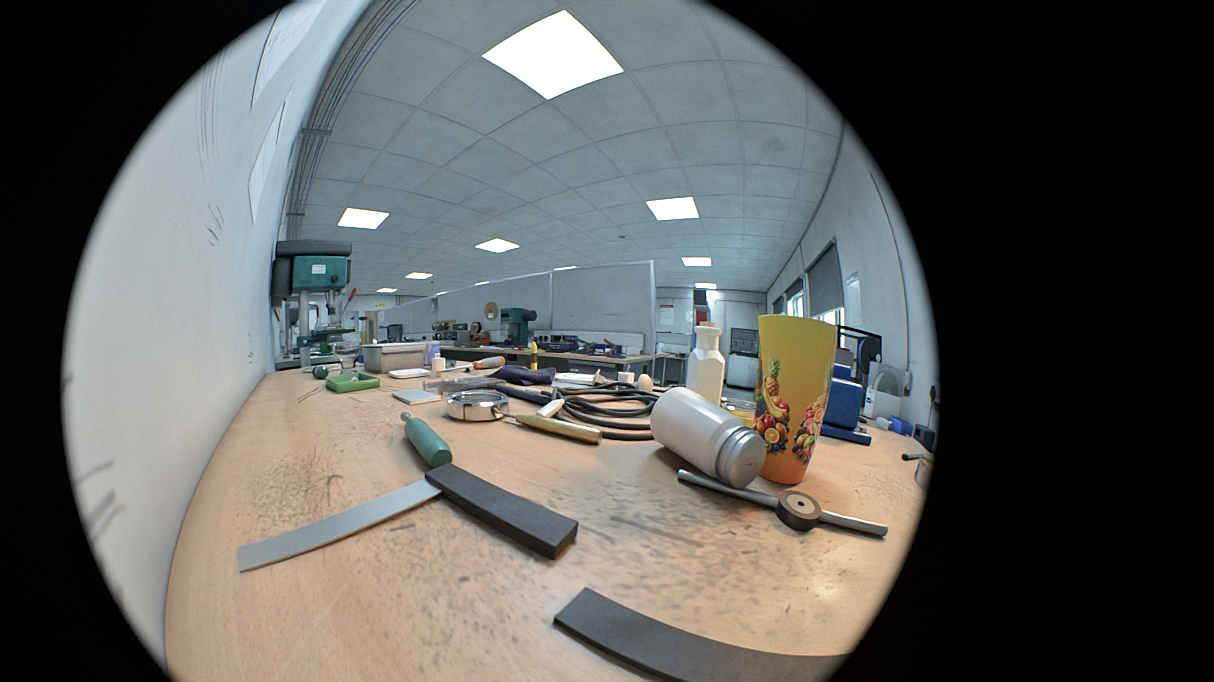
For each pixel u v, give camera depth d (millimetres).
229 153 103
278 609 57
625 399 389
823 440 163
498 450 230
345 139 1198
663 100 759
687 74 445
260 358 671
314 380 602
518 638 67
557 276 2846
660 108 846
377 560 100
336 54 368
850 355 163
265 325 857
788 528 80
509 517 125
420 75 745
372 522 122
